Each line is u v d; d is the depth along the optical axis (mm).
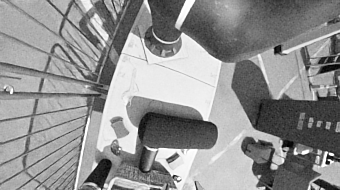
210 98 540
